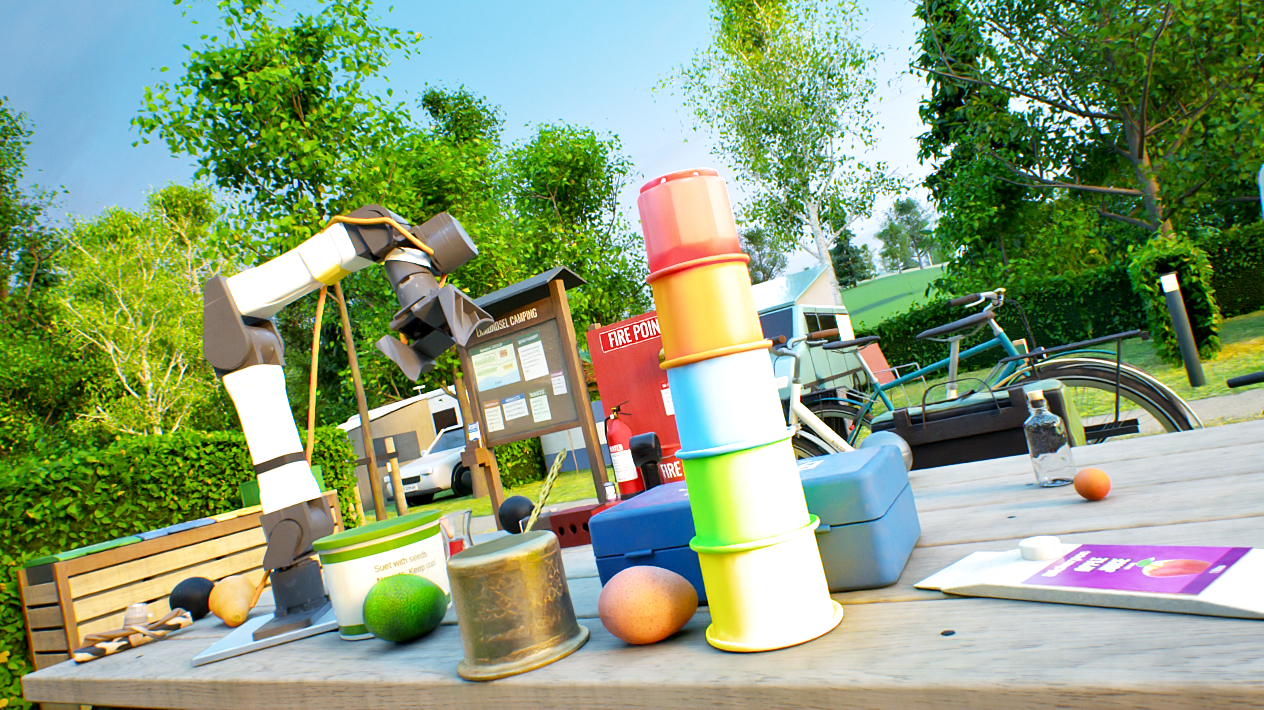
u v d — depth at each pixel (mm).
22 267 32077
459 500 13835
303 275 1032
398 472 6234
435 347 1026
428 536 892
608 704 539
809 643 517
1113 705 369
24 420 25113
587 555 1048
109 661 1101
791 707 462
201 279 41141
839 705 445
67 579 3539
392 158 6382
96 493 4311
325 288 1088
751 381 543
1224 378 6371
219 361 1013
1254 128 12626
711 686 492
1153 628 416
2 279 26730
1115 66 15695
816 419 2999
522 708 584
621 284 22857
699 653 548
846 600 592
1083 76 15967
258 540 4296
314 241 1030
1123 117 15708
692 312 547
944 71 23487
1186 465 760
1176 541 545
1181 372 7690
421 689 647
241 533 4229
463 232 1045
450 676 635
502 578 610
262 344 1047
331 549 855
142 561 3806
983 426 1228
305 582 1014
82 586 3581
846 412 3721
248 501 4678
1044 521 678
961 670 421
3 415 24262
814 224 20368
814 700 454
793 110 18846
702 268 547
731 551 528
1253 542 507
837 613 545
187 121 5460
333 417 28252
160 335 18944
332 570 859
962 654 441
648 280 574
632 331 4602
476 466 13401
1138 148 15399
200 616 1312
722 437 538
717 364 541
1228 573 442
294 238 5751
